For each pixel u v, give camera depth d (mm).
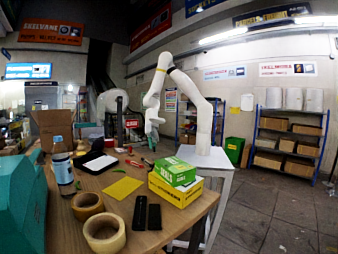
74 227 249
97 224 259
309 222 777
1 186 107
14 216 101
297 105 1662
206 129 748
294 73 1867
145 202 389
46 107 4649
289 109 1727
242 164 2438
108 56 7282
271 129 2008
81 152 799
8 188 114
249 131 2796
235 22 2571
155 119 650
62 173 336
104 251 192
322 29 1090
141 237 259
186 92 788
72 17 4770
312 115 1694
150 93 752
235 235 934
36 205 204
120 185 487
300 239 641
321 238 521
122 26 6738
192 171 414
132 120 3488
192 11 3490
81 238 223
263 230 910
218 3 2760
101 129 1321
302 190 1361
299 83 1826
